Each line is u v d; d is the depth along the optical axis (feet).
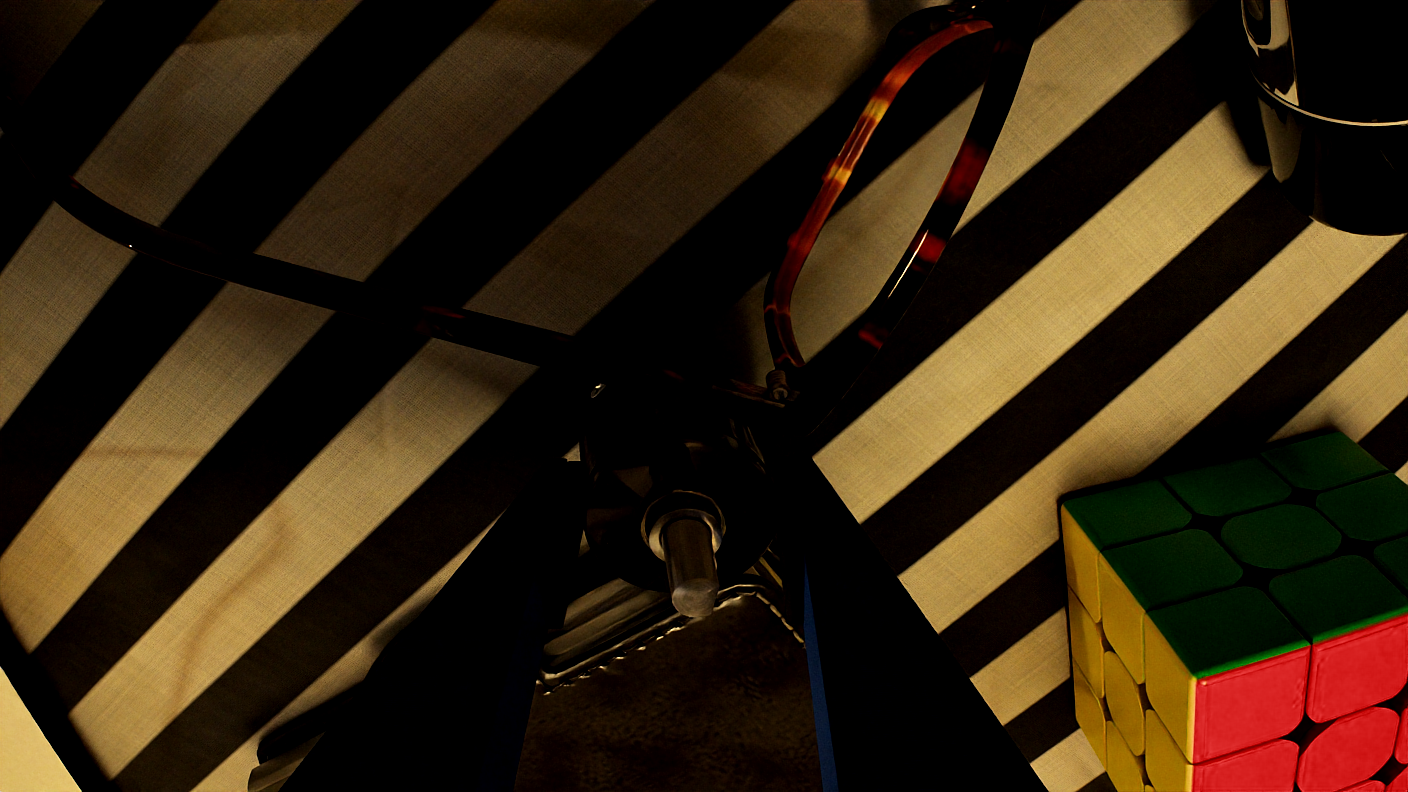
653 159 0.588
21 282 0.582
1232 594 0.570
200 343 0.607
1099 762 0.790
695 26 0.561
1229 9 0.576
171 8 0.531
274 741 0.709
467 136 0.574
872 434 0.665
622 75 0.568
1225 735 0.540
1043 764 0.784
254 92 0.554
